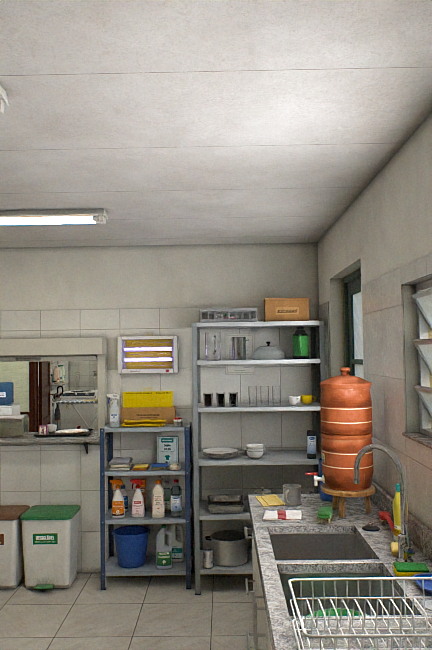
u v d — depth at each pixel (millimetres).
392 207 2535
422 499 2184
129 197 3115
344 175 2778
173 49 1595
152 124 2119
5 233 3999
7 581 4109
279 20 1462
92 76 1743
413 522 2216
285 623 1591
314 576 2028
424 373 2358
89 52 1604
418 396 2384
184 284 4526
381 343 2714
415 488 2262
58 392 10402
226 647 3284
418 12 1436
